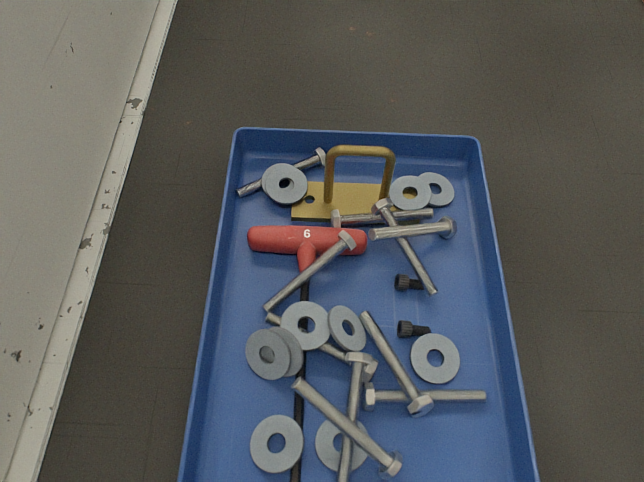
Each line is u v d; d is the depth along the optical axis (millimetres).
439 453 360
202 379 364
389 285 429
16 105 340
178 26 606
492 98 555
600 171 505
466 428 370
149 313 414
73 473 351
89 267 435
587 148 521
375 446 343
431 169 496
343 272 434
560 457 365
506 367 378
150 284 428
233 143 465
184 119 527
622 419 380
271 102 543
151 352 397
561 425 376
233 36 599
